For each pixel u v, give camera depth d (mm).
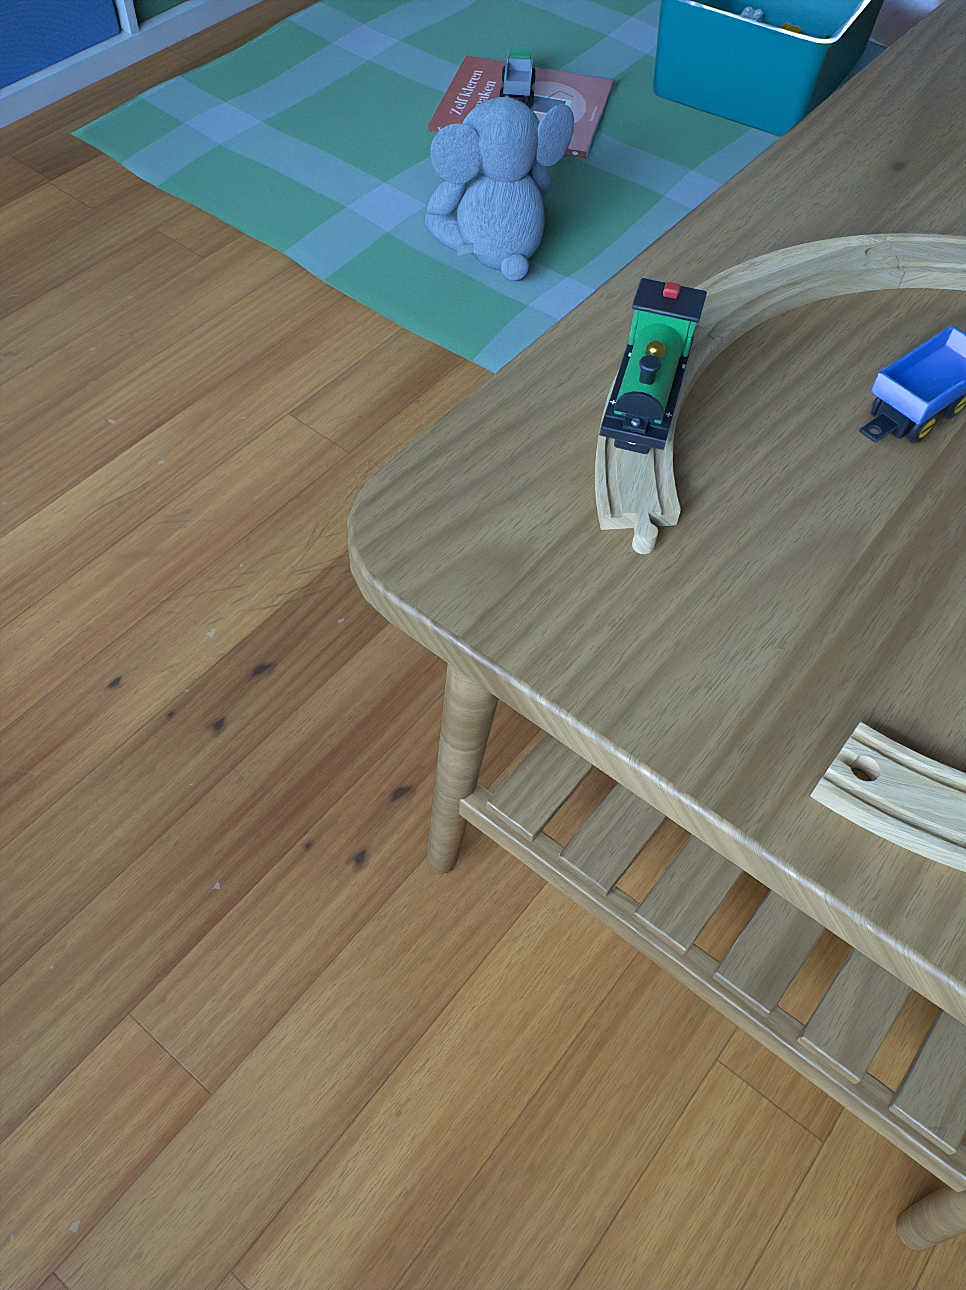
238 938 869
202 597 1064
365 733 982
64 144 1511
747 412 592
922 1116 657
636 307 544
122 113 1555
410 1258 744
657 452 560
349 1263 741
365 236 1406
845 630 509
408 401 1235
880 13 1818
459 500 548
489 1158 782
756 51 1497
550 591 516
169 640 1033
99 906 880
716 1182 778
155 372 1248
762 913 728
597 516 545
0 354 1257
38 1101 793
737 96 1561
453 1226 756
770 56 1492
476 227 1298
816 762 467
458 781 757
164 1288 729
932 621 513
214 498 1140
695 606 514
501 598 513
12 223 1402
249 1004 839
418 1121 794
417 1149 783
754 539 539
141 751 963
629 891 903
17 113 1536
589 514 545
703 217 696
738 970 705
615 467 552
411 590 514
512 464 564
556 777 783
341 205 1444
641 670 492
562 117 1242
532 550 530
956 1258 755
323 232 1408
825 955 877
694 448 575
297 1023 832
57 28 1533
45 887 888
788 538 541
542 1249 749
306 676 1015
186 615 1051
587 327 629
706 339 613
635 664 493
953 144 757
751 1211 768
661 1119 801
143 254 1374
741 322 618
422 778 957
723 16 1477
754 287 637
